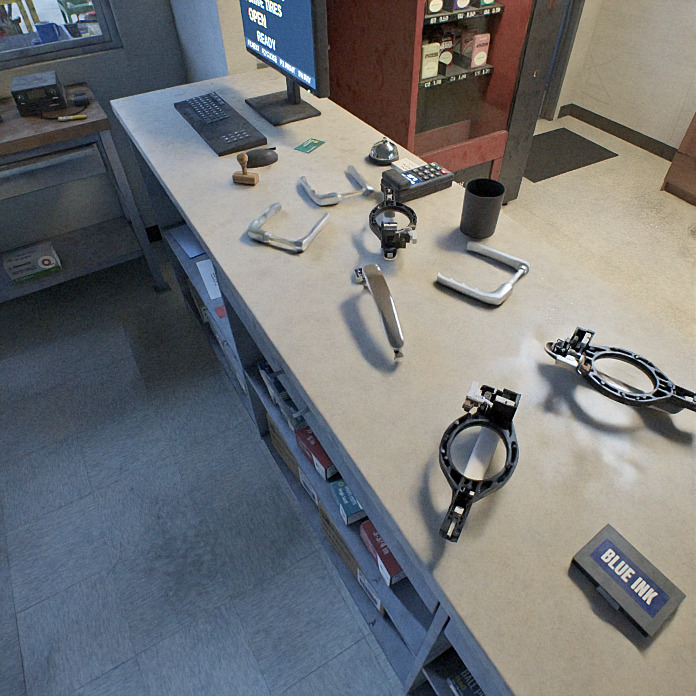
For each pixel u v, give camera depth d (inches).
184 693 53.03
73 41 81.78
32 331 92.28
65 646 56.12
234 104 64.27
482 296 36.37
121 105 64.77
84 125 72.72
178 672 54.42
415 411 30.22
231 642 56.53
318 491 48.55
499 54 97.51
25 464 72.72
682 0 118.87
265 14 56.42
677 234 112.63
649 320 35.57
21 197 91.66
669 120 133.31
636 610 21.74
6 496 69.15
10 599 59.63
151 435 76.19
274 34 56.45
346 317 36.02
